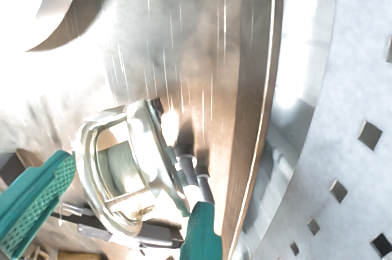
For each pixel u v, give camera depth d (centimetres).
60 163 9.5
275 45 13.3
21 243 6.3
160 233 31.3
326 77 8.4
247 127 19.9
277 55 13.8
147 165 9.3
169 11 15.7
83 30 14.8
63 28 14.2
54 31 14.0
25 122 17.9
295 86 18.7
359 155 6.8
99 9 14.2
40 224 7.8
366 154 6.4
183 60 18.5
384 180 5.4
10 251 5.4
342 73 7.3
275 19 12.2
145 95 19.7
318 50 14.7
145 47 17.1
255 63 16.0
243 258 41.9
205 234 9.1
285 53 19.8
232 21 17.2
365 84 6.1
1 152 18.3
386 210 5.2
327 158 9.0
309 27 14.6
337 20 6.7
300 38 16.4
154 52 17.5
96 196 9.1
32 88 16.2
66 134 20.0
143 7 15.0
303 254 11.0
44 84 16.4
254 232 33.8
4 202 5.8
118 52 16.7
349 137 7.4
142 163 9.3
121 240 27.6
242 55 18.4
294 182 12.3
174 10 15.7
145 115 10.4
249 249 38.0
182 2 15.4
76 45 15.4
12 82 15.1
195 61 18.8
